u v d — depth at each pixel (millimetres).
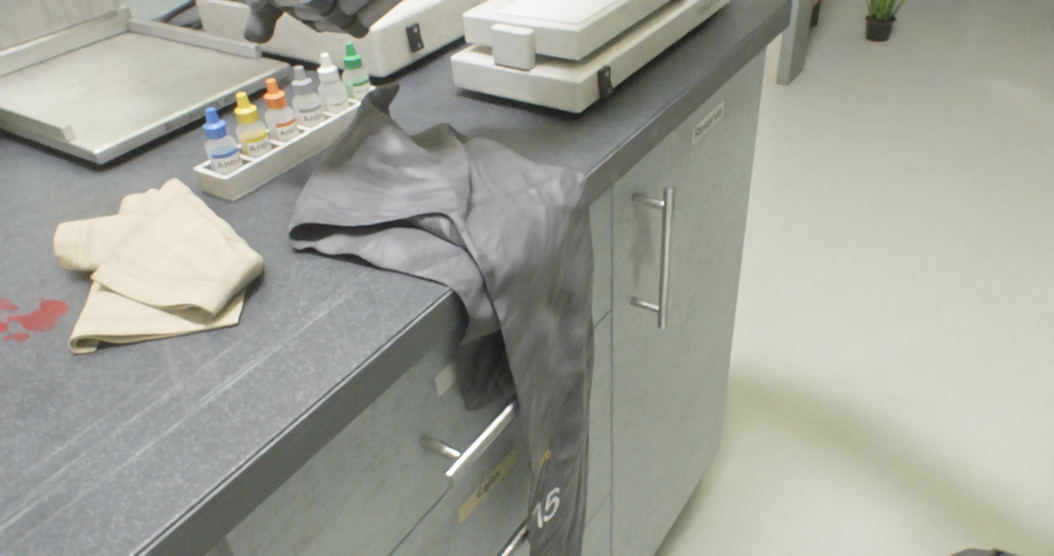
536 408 638
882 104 2790
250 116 646
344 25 565
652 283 915
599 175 669
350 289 538
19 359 498
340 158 630
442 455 590
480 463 691
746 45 878
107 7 899
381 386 500
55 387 476
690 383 1163
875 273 2015
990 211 2214
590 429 884
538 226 594
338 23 560
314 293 537
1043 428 1583
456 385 620
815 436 1598
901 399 1666
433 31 850
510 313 579
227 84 786
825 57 3156
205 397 461
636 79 797
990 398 1655
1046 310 1867
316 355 486
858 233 2162
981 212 2212
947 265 2026
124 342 502
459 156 623
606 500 999
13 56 841
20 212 648
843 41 3282
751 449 1580
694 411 1226
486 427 602
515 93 744
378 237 566
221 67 824
